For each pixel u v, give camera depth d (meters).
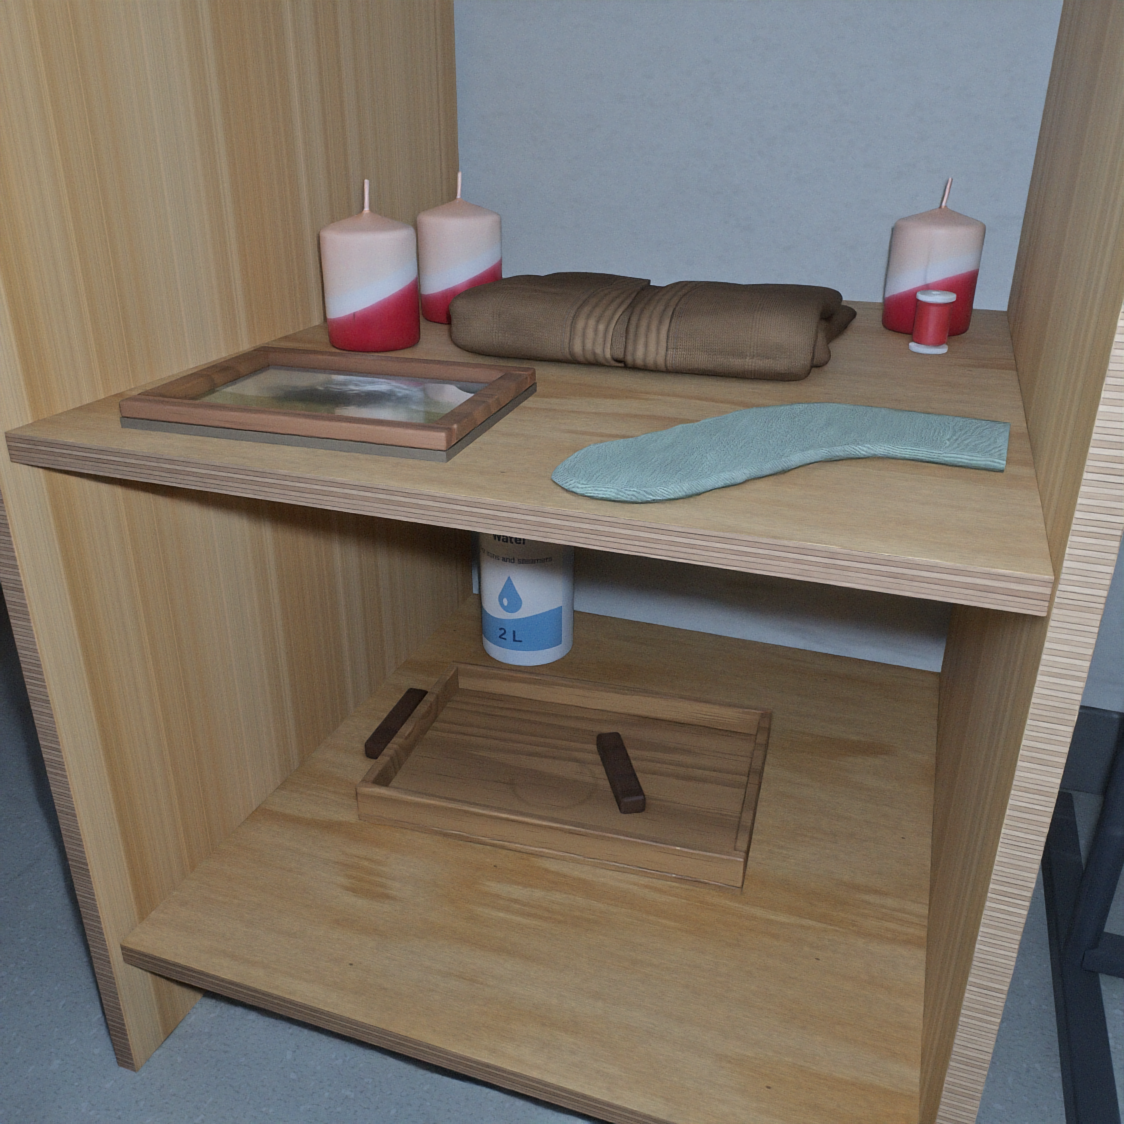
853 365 0.735
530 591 1.053
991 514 0.472
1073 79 0.649
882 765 0.936
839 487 0.503
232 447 0.553
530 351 0.711
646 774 0.907
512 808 0.863
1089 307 0.431
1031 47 0.867
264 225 0.769
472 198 1.084
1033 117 0.886
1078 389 0.426
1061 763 0.428
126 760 0.712
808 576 0.445
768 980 0.706
